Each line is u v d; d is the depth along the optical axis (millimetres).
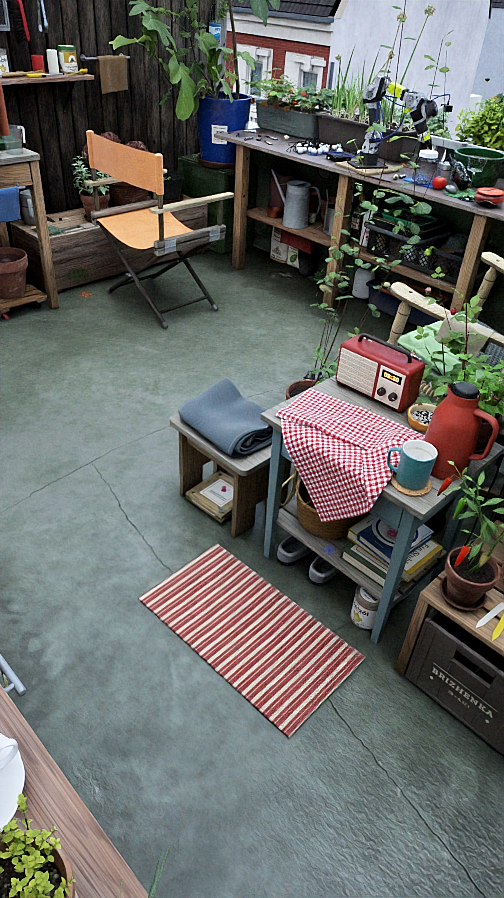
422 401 2017
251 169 4087
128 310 3495
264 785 1487
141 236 3350
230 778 1496
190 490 2262
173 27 3786
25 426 2576
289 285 3903
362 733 1603
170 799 1451
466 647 1517
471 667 1648
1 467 2361
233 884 1322
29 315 3379
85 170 3814
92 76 3375
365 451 1605
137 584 1950
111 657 1739
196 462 2242
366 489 1516
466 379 1585
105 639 1785
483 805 1478
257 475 2041
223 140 3856
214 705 1642
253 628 1838
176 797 1455
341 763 1539
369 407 1790
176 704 1639
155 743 1553
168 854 1360
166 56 3837
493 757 1572
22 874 565
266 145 3506
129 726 1584
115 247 3372
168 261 4111
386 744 1584
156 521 2176
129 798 1447
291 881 1333
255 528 2175
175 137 4157
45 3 3232
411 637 1650
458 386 1446
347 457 1589
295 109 3836
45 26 3173
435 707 1673
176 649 1771
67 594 1904
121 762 1512
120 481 2334
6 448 2453
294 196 3560
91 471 2371
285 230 3703
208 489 2271
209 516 2210
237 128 3836
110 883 634
